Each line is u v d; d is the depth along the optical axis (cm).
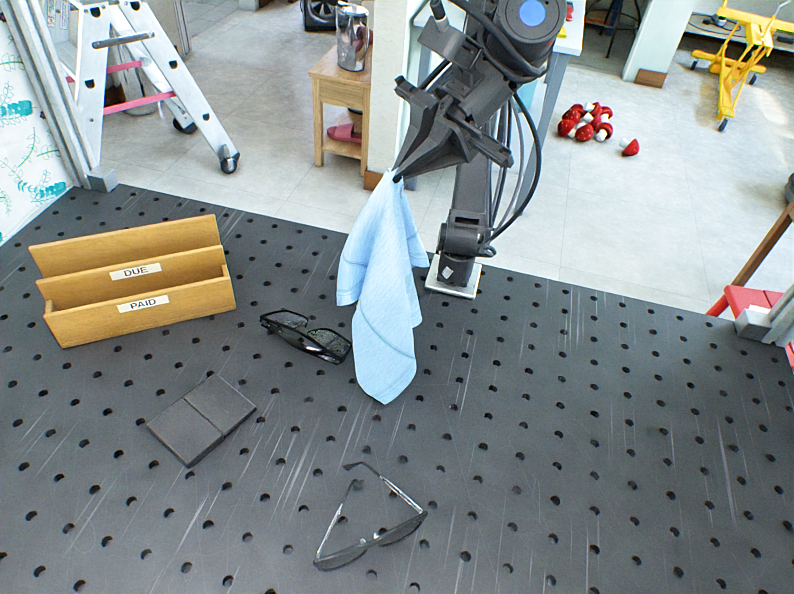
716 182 271.1
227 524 62.8
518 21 47.0
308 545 61.9
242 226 101.1
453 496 67.4
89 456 67.3
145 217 100.9
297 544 61.9
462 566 61.5
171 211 102.7
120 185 107.3
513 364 82.9
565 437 74.5
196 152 253.6
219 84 304.8
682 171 276.0
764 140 309.2
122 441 69.1
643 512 67.7
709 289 212.6
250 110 285.9
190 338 81.7
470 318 89.0
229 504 64.5
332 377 78.7
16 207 95.2
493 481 69.2
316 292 90.5
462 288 92.5
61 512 62.2
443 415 75.6
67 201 102.6
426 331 86.3
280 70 323.5
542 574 61.5
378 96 210.3
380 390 73.6
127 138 258.0
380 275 61.8
